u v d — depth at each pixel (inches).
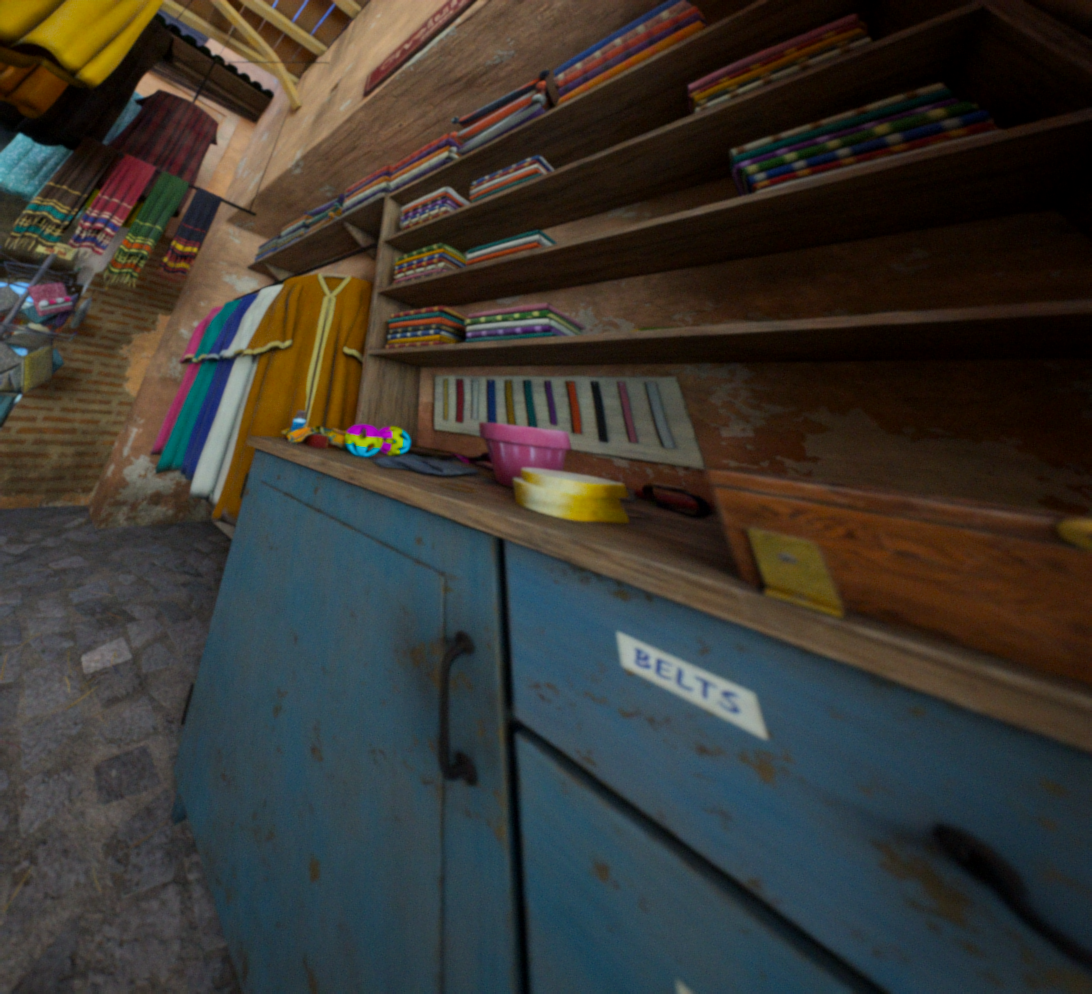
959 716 7.52
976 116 18.55
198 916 18.69
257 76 151.76
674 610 10.93
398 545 18.54
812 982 7.46
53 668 33.24
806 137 23.28
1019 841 6.71
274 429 47.78
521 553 14.45
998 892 6.31
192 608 45.13
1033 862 6.57
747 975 7.95
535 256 34.23
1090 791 6.49
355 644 17.77
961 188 20.31
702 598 10.20
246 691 21.55
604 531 14.30
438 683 14.48
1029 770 6.89
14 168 71.75
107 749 26.65
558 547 13.10
